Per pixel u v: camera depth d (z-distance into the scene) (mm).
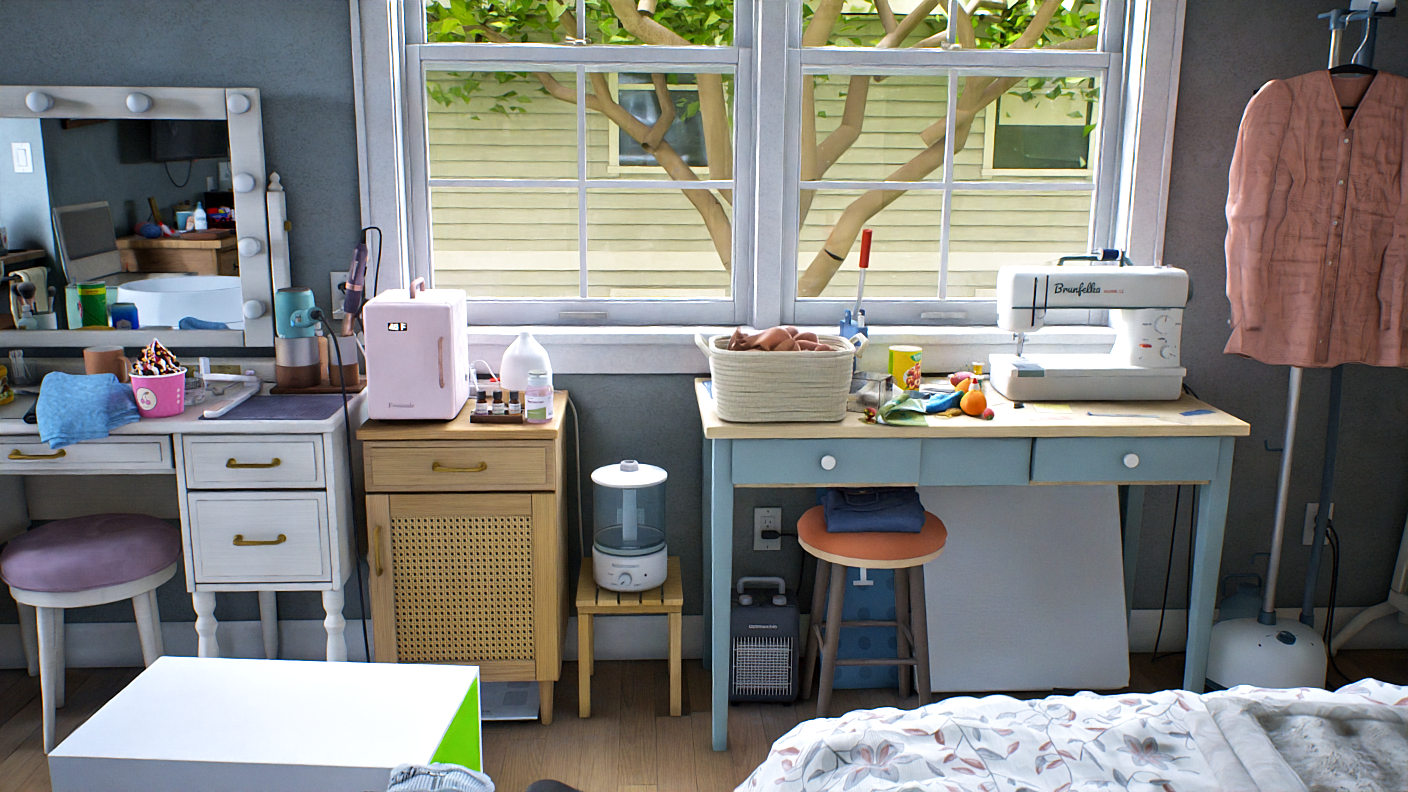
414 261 2922
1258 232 2584
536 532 2589
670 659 2759
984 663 2906
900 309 3013
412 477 2545
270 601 2948
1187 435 2494
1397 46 2853
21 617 2923
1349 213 2594
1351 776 1154
